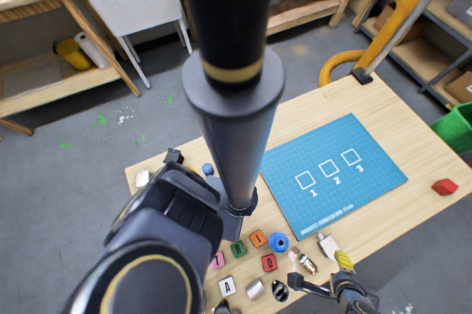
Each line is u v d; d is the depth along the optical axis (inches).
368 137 27.25
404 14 27.32
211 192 7.39
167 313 2.91
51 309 45.92
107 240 4.19
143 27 53.08
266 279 21.11
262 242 21.90
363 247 22.27
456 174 25.57
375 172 25.25
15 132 64.78
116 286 2.77
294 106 29.97
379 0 83.21
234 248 21.68
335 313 45.27
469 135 42.67
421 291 46.83
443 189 23.65
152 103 69.05
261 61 2.96
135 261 3.18
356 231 22.94
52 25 60.39
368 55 34.35
